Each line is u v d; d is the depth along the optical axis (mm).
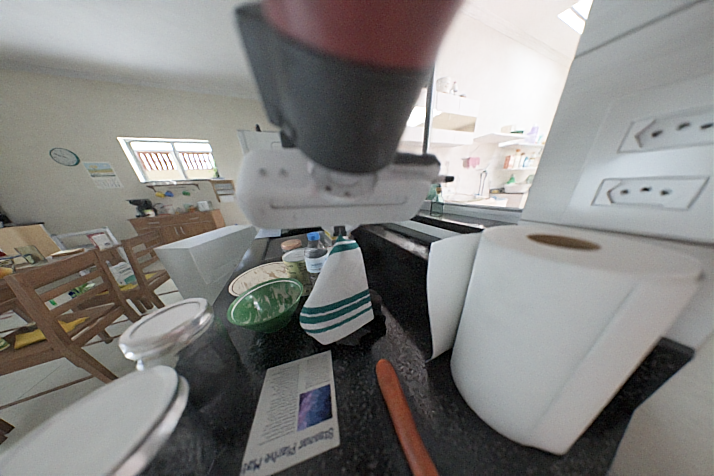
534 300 120
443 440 172
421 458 150
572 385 123
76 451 102
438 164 155
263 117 3189
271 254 884
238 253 1728
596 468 150
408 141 1704
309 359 261
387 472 155
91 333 948
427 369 237
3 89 2057
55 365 1173
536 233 156
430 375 230
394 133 87
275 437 181
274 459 166
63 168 2424
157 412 117
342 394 215
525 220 255
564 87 195
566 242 145
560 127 204
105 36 1759
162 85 2546
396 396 191
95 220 2713
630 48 156
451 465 157
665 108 129
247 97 2995
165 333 168
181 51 2002
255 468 162
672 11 138
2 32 1652
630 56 157
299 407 205
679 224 132
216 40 1887
